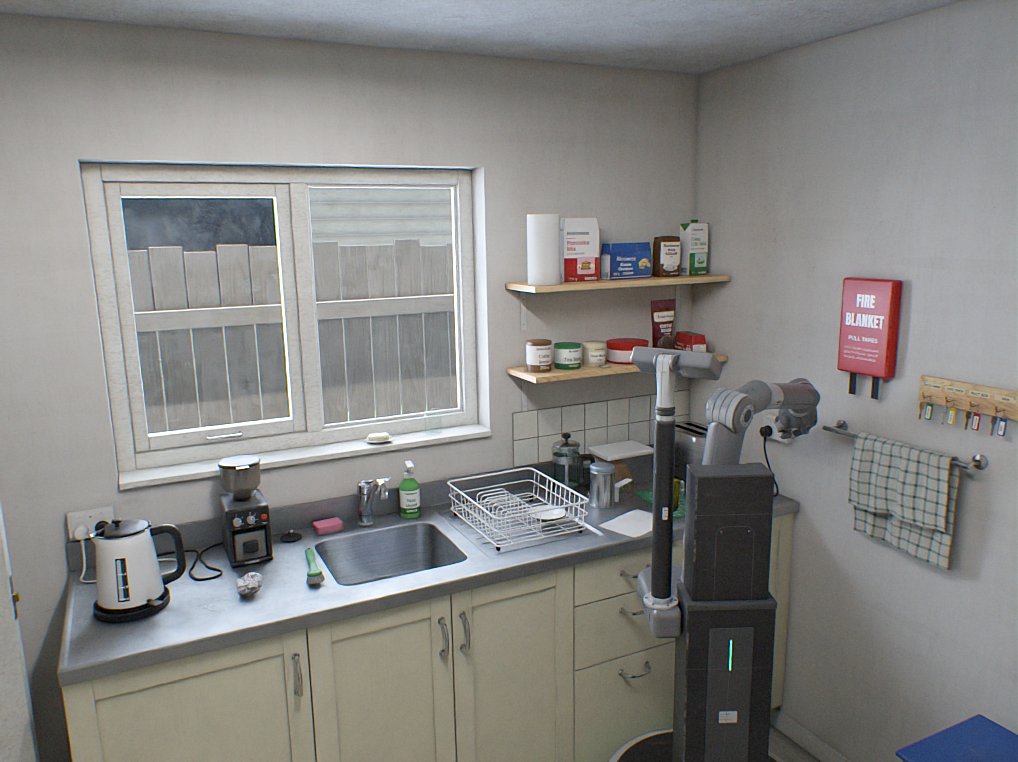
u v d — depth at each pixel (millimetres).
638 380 3050
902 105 2203
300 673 1964
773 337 2730
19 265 2078
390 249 4159
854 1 2001
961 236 2090
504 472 2733
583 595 2377
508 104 2612
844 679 2607
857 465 2365
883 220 2294
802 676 2777
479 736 2305
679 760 2066
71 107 2069
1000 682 2124
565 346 2695
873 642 2486
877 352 2312
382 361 4247
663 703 2605
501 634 2277
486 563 2250
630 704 2540
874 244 2330
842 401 2494
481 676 2271
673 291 3051
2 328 2085
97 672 1769
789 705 2850
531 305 2783
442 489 2734
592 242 2699
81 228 2126
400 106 2453
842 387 2489
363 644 2085
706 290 3016
